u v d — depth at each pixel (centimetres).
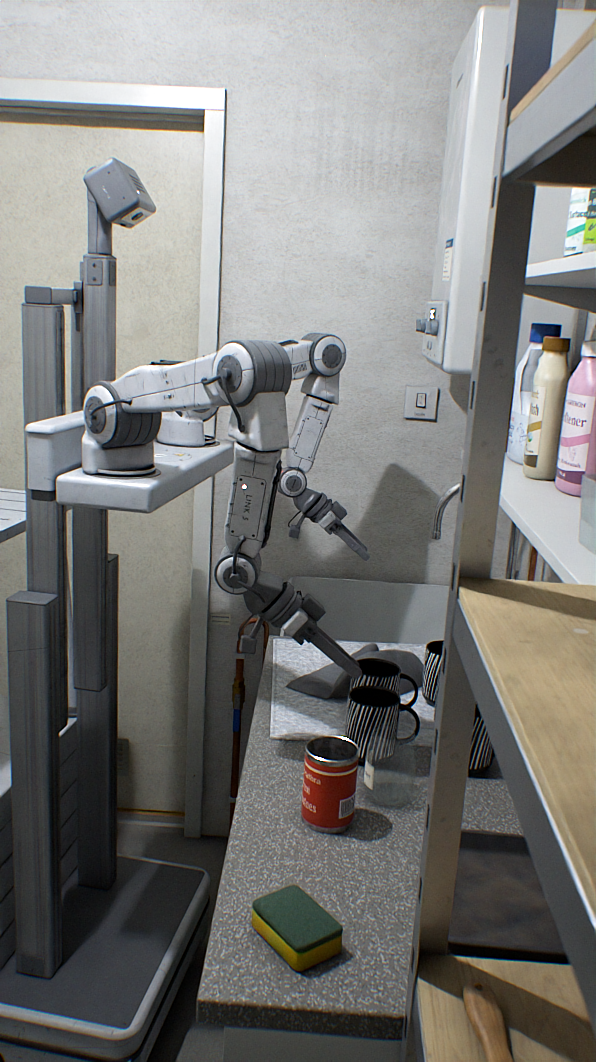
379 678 148.6
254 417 125.1
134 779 284.6
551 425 149.9
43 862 178.6
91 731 204.2
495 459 74.5
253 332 238.2
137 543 264.9
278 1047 93.7
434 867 84.4
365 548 213.3
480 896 111.2
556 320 185.4
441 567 252.0
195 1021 205.5
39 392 161.1
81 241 244.1
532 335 165.1
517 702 52.5
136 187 158.6
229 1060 94.4
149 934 200.1
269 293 235.5
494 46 173.1
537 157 56.6
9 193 241.8
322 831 122.9
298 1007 92.4
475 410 70.4
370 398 241.1
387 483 246.7
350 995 94.3
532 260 182.6
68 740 209.0
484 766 139.8
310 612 137.3
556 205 179.8
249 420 125.9
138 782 284.8
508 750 51.8
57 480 148.2
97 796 208.1
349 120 224.1
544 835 43.0
